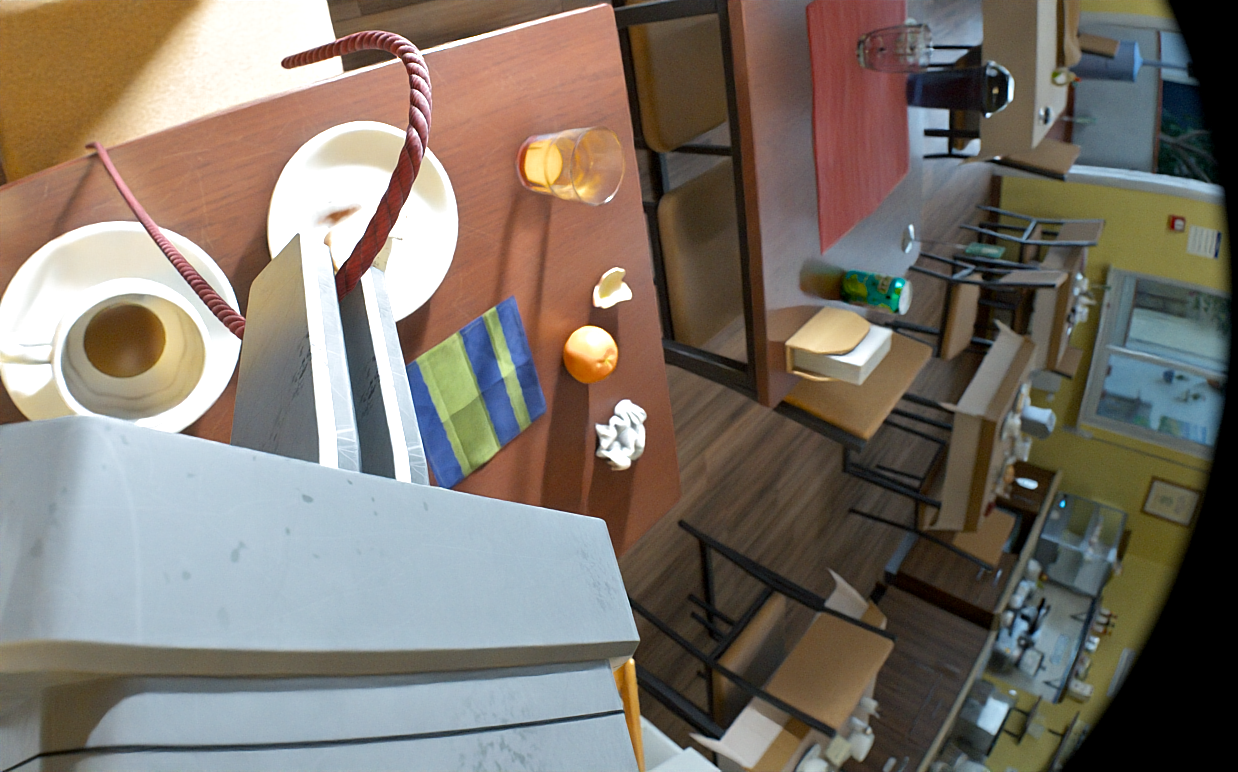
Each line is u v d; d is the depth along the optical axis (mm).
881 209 1215
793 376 1099
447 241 562
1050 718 3653
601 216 706
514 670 84
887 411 1187
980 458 2715
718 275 1402
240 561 63
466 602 82
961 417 2716
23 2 551
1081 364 4399
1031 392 4807
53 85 586
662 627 2044
